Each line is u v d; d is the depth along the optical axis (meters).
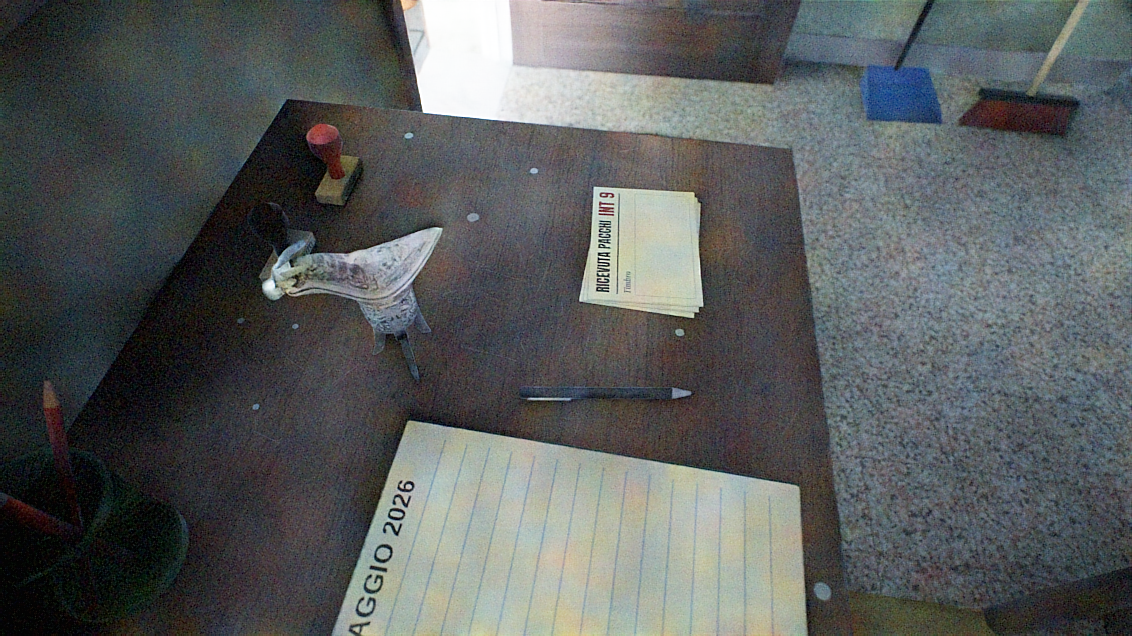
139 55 0.523
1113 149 1.887
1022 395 1.381
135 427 0.479
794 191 0.645
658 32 1.935
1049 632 1.100
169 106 0.564
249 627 0.398
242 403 0.492
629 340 0.533
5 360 0.437
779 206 0.631
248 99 0.679
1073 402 1.372
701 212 0.625
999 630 0.677
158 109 0.551
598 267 0.574
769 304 0.558
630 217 0.613
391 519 0.426
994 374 1.412
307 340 0.528
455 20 2.059
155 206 0.562
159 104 0.552
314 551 0.426
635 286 0.561
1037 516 1.221
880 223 1.688
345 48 0.891
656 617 0.392
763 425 0.487
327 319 0.541
